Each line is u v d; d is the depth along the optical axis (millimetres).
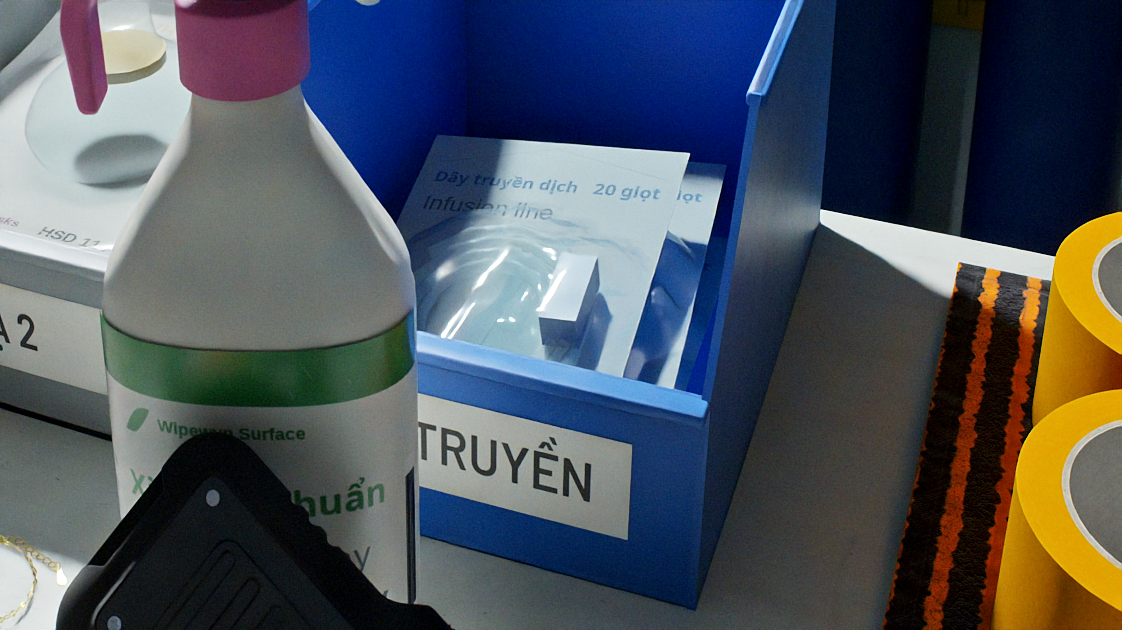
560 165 658
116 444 449
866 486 558
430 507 547
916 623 494
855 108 2268
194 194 414
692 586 512
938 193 2530
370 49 643
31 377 613
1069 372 533
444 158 680
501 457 526
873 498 552
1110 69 2097
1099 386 519
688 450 494
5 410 627
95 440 608
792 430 587
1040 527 444
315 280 415
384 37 655
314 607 401
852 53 2240
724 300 491
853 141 2287
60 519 572
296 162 412
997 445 562
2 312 607
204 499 407
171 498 411
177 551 404
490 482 532
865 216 2329
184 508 406
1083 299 535
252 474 413
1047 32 2098
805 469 568
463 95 753
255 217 413
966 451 561
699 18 693
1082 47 2084
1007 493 541
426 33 698
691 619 512
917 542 525
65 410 611
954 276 662
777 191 564
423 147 713
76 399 607
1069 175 2155
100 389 598
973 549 519
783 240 596
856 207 2324
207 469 413
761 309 563
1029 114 2152
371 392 426
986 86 2218
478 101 756
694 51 700
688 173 678
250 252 415
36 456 602
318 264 415
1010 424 572
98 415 604
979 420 575
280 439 428
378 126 661
